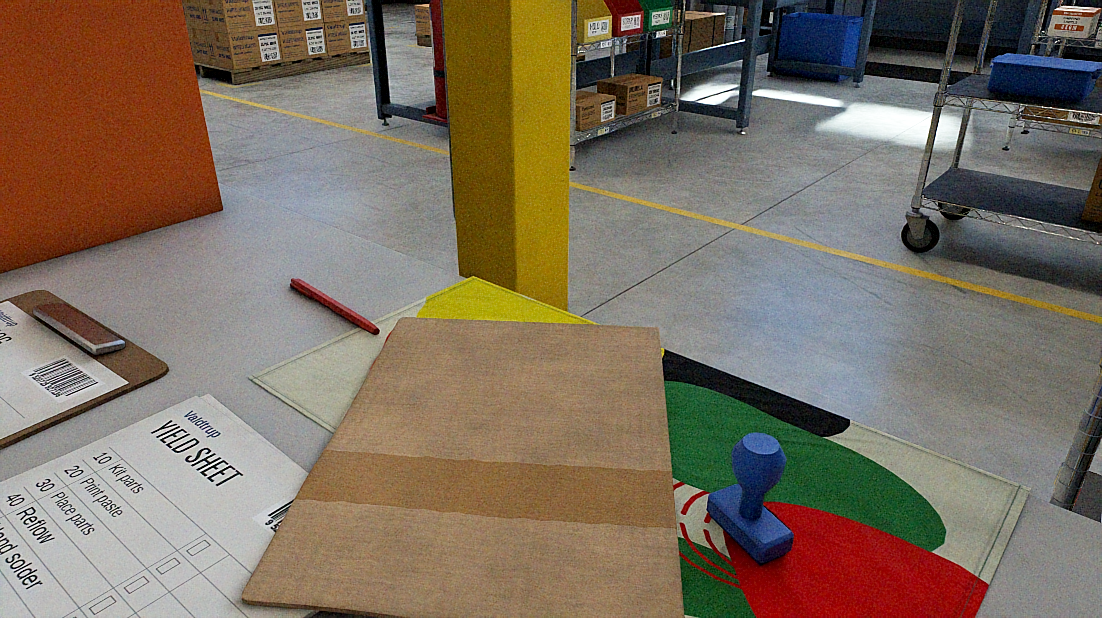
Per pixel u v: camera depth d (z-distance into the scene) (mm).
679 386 535
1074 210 2485
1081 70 2289
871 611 360
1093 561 388
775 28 5523
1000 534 404
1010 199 2583
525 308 644
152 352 583
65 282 698
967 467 454
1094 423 866
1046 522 413
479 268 1893
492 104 1668
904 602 365
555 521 411
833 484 442
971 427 1766
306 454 471
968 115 2815
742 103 4080
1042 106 2288
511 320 625
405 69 6046
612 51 4262
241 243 780
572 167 3586
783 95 5088
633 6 3698
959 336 2150
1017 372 1978
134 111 765
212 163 843
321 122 4470
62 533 404
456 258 2665
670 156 3791
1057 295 2380
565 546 395
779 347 2102
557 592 368
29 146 704
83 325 599
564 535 402
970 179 2783
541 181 1783
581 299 2373
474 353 571
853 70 5275
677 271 2557
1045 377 1955
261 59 5603
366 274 709
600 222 2972
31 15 675
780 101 4921
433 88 5354
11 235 714
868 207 3113
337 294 672
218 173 3584
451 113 1764
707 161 3710
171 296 670
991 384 1928
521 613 358
